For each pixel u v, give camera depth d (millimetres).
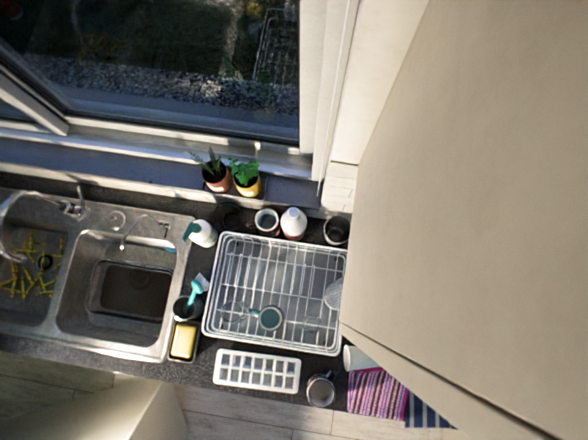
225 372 1206
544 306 119
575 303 105
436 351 205
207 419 1997
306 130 973
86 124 1165
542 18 144
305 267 1181
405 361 263
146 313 1417
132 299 1426
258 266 1256
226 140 1122
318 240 1303
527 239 134
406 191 329
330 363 1212
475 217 181
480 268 168
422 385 222
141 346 1228
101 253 1459
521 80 155
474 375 158
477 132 193
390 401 1175
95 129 1175
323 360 1214
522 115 150
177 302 1178
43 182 1355
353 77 489
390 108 479
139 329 1411
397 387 1184
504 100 168
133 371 1209
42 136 1171
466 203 195
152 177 1168
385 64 453
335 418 1995
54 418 1753
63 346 1226
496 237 158
